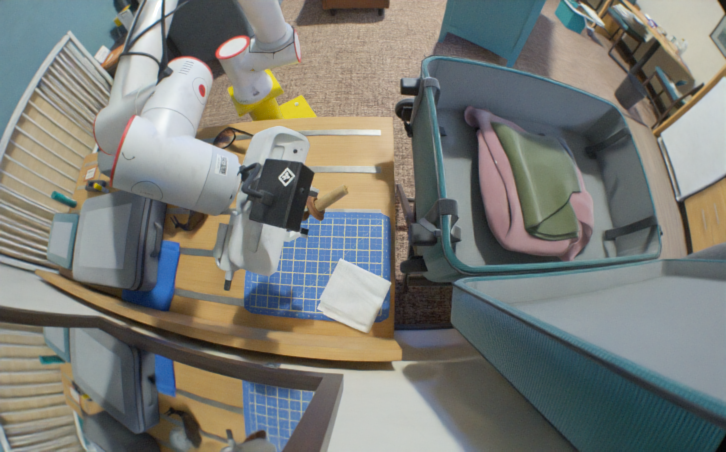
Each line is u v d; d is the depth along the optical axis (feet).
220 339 1.221
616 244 1.584
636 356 0.330
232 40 2.111
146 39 0.787
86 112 2.422
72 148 2.317
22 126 1.192
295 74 4.363
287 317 1.630
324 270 1.697
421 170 1.620
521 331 0.462
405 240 3.462
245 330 1.448
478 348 0.669
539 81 1.453
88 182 1.931
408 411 0.711
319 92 4.198
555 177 1.607
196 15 3.205
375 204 1.813
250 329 1.513
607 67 4.650
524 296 1.029
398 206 3.590
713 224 1.887
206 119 4.195
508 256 1.637
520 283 1.033
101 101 2.608
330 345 1.260
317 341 1.350
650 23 2.215
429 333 2.543
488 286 1.040
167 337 1.298
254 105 2.666
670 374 0.189
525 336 0.443
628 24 3.391
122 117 0.745
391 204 1.809
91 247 1.491
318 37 4.677
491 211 1.544
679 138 2.820
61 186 2.094
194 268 1.735
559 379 0.303
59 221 1.638
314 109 4.095
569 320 0.716
